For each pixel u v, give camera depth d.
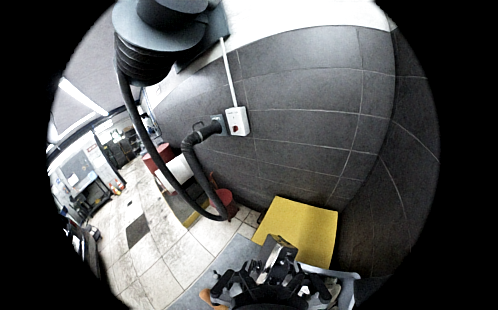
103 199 1.499
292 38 0.302
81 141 1.638
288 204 0.779
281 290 0.054
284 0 0.190
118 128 3.640
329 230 0.492
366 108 0.278
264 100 0.553
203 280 0.248
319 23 0.203
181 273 0.654
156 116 1.906
